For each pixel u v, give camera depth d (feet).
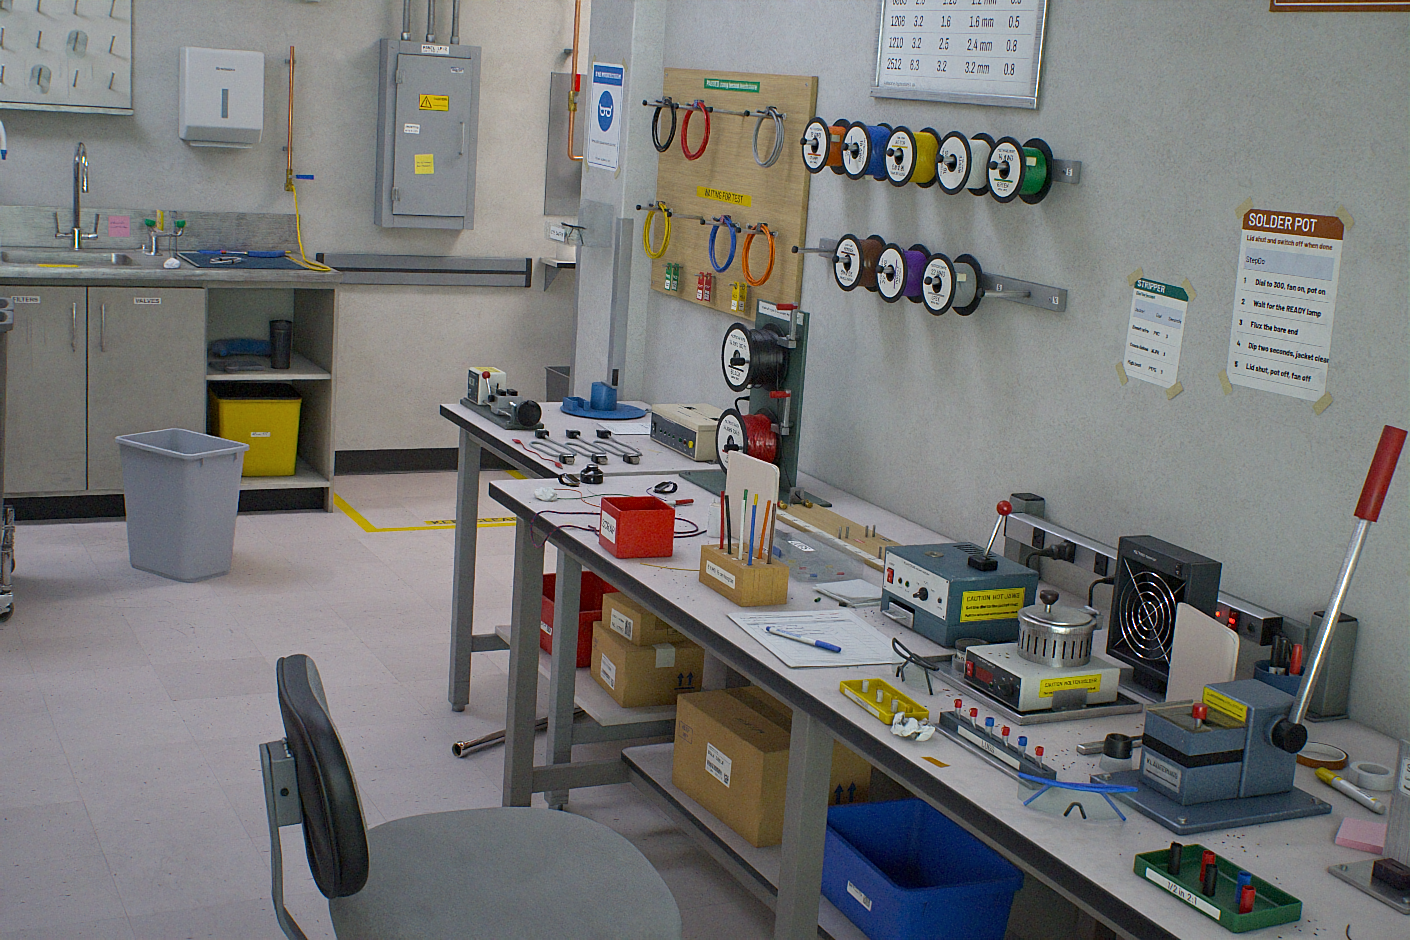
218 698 15.932
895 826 11.647
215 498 19.279
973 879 11.102
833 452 13.521
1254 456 9.623
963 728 8.324
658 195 15.967
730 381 13.124
